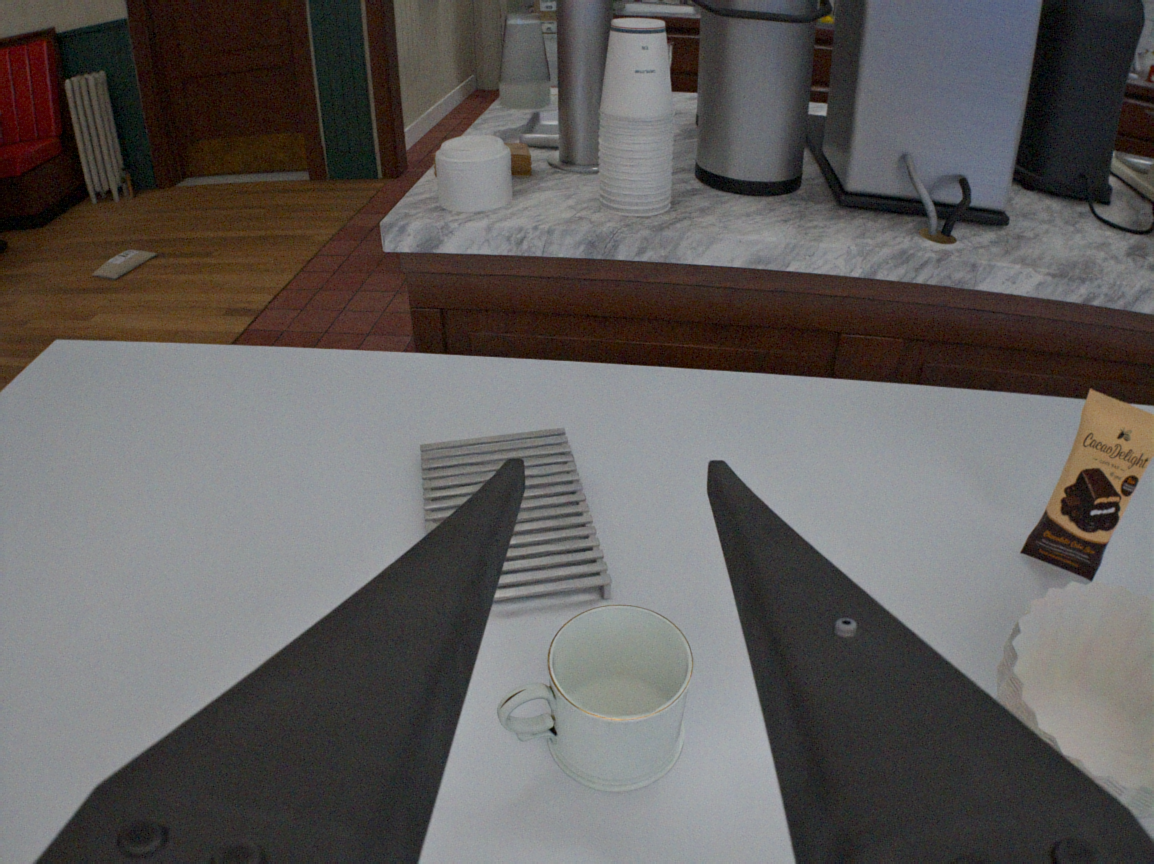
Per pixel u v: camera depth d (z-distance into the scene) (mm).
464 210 927
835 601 99
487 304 970
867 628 91
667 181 898
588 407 817
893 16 784
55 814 424
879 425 783
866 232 876
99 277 3081
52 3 3458
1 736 468
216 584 613
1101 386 905
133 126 3875
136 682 525
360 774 66
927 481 708
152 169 4023
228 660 549
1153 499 667
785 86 884
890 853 54
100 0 3440
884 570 617
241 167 4095
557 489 684
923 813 57
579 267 910
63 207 3900
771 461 739
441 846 435
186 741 68
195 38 3668
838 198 935
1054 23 919
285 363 900
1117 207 1037
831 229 880
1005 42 770
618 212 908
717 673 542
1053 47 938
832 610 96
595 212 917
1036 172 1041
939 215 912
